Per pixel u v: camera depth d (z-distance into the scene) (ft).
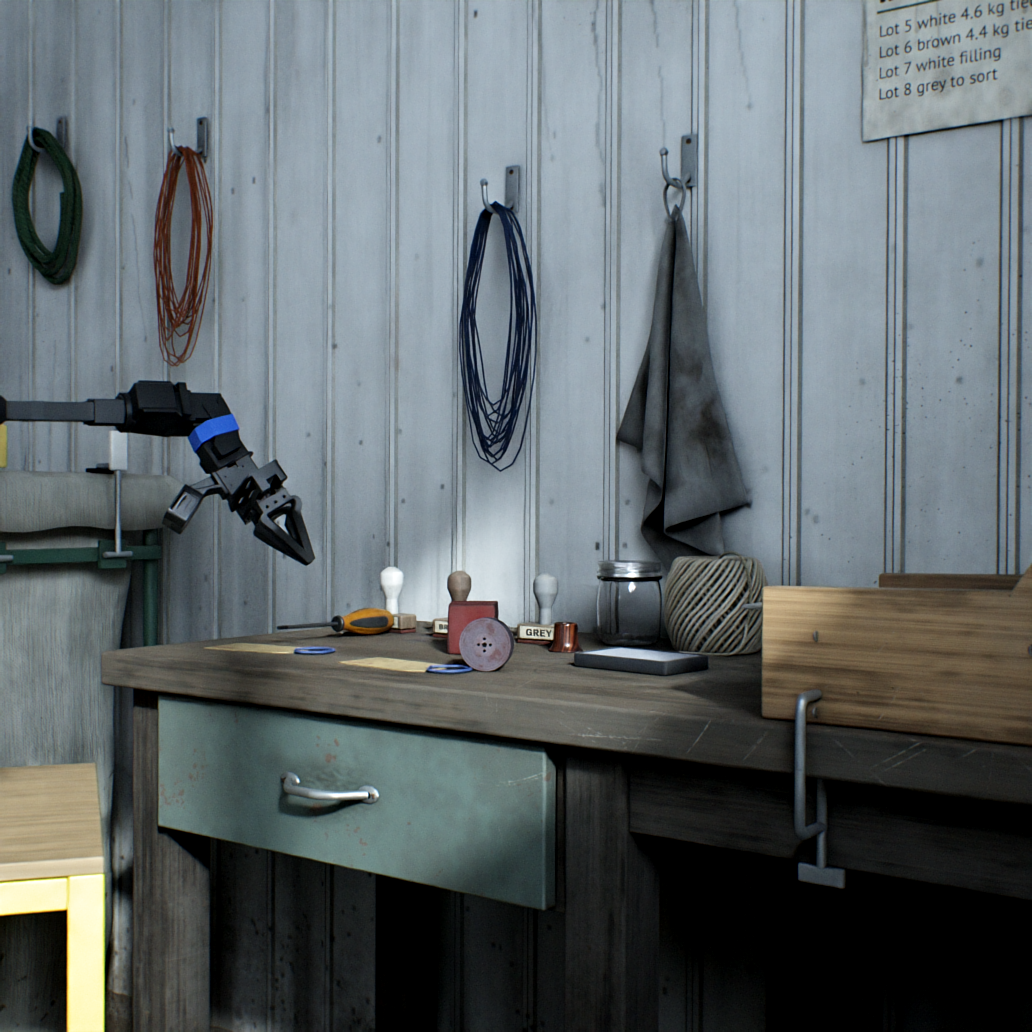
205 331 6.948
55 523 5.898
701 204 5.244
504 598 5.835
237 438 5.177
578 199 5.597
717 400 5.126
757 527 5.130
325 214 6.424
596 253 5.546
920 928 4.770
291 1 6.568
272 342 6.642
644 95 5.408
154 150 7.175
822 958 4.652
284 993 6.642
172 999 4.663
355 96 6.326
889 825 3.155
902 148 4.776
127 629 7.334
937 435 4.723
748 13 5.137
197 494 5.087
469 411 5.941
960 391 4.674
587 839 3.631
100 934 4.097
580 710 3.525
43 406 4.847
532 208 5.715
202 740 4.457
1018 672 2.924
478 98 5.900
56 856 4.101
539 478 5.721
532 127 5.712
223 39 6.854
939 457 4.719
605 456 5.511
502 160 5.826
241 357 6.792
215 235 6.876
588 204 5.568
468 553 5.949
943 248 4.706
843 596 3.156
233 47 6.811
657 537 5.288
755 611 4.650
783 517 5.056
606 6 5.504
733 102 5.177
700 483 5.056
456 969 5.985
